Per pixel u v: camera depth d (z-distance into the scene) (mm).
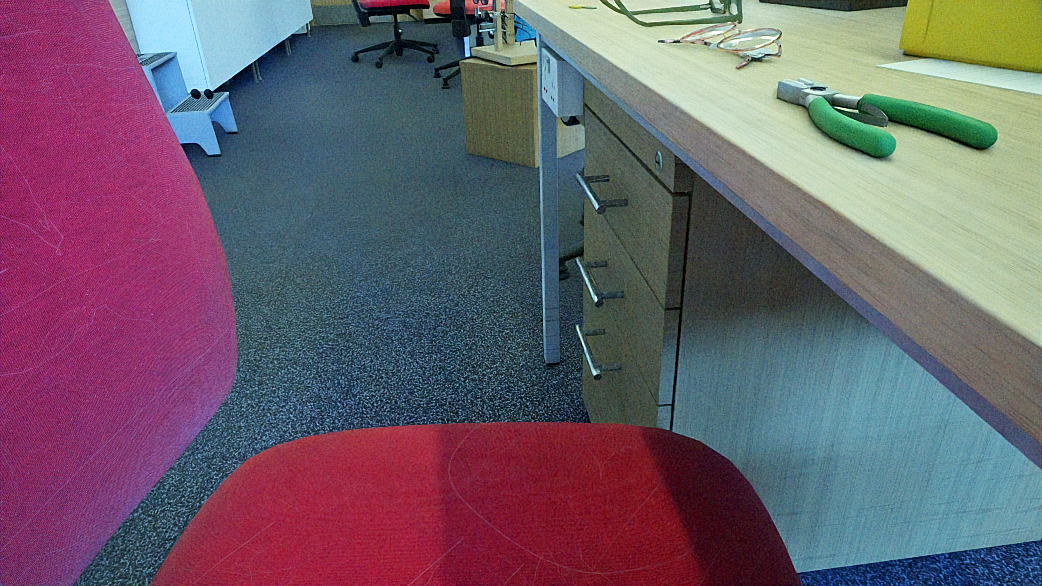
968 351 190
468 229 2141
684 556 450
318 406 1353
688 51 578
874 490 900
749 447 836
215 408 524
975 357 188
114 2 3160
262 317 1685
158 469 461
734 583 436
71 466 366
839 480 883
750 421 817
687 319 738
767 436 831
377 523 480
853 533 934
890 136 294
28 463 334
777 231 376
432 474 521
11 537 327
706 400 793
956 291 193
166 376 443
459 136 3144
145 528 1085
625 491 498
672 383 778
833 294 746
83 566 401
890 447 866
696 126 378
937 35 492
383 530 474
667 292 721
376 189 2519
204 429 1302
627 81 507
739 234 697
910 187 266
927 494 916
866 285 235
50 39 379
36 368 341
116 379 396
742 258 711
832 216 252
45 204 359
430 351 1517
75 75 392
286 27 5430
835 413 828
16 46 358
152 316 424
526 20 1018
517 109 2626
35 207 353
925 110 333
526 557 449
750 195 318
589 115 1011
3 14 354
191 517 1102
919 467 890
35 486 340
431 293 1765
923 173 280
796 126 352
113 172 406
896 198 256
